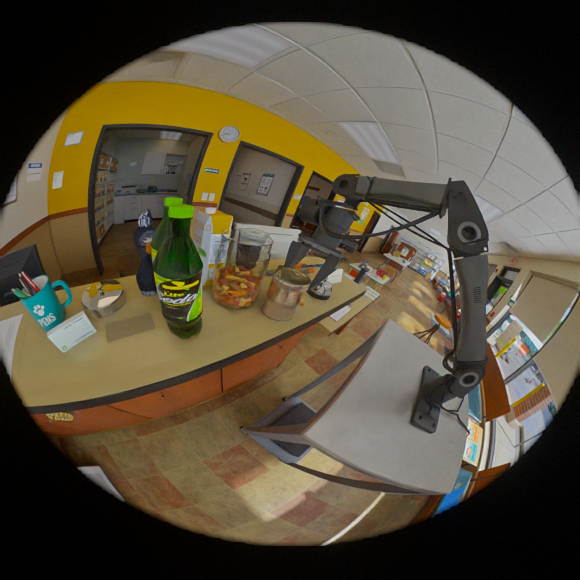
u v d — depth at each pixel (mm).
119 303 207
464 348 156
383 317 2533
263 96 783
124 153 1616
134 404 294
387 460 91
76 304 149
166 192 3224
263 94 740
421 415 159
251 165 3236
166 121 654
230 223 307
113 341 156
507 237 1247
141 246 216
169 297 161
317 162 2338
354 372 270
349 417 165
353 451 112
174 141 2342
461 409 163
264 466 469
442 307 4414
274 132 1505
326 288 464
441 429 126
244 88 600
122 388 108
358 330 2036
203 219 278
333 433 139
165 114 566
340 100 688
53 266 528
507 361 2244
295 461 451
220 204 1931
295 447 493
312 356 1472
